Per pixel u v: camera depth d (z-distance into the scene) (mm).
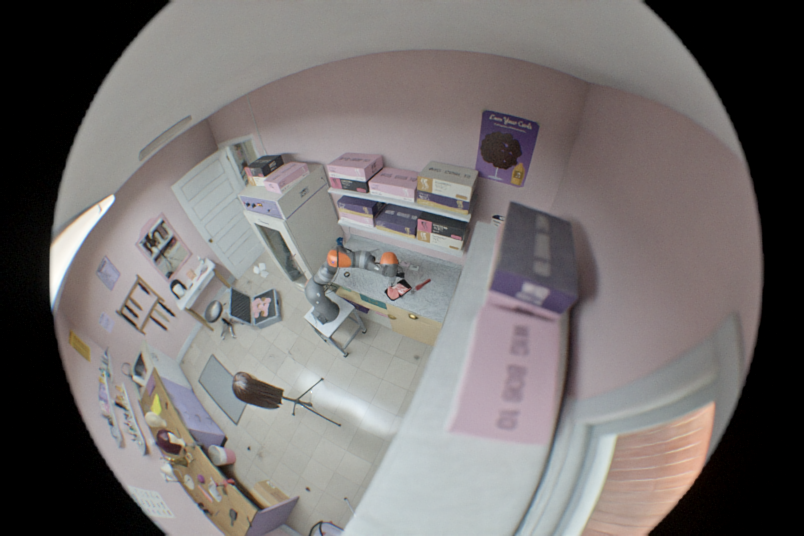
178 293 1934
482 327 524
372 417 1957
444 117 1120
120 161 192
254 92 1293
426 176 1226
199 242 2337
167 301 1898
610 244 493
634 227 369
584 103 668
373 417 1957
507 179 1260
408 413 486
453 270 2085
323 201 1948
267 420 1836
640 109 252
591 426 359
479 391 426
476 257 798
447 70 878
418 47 726
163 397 1044
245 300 2571
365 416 1963
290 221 1639
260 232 1925
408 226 1595
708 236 100
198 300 2487
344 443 1764
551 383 413
